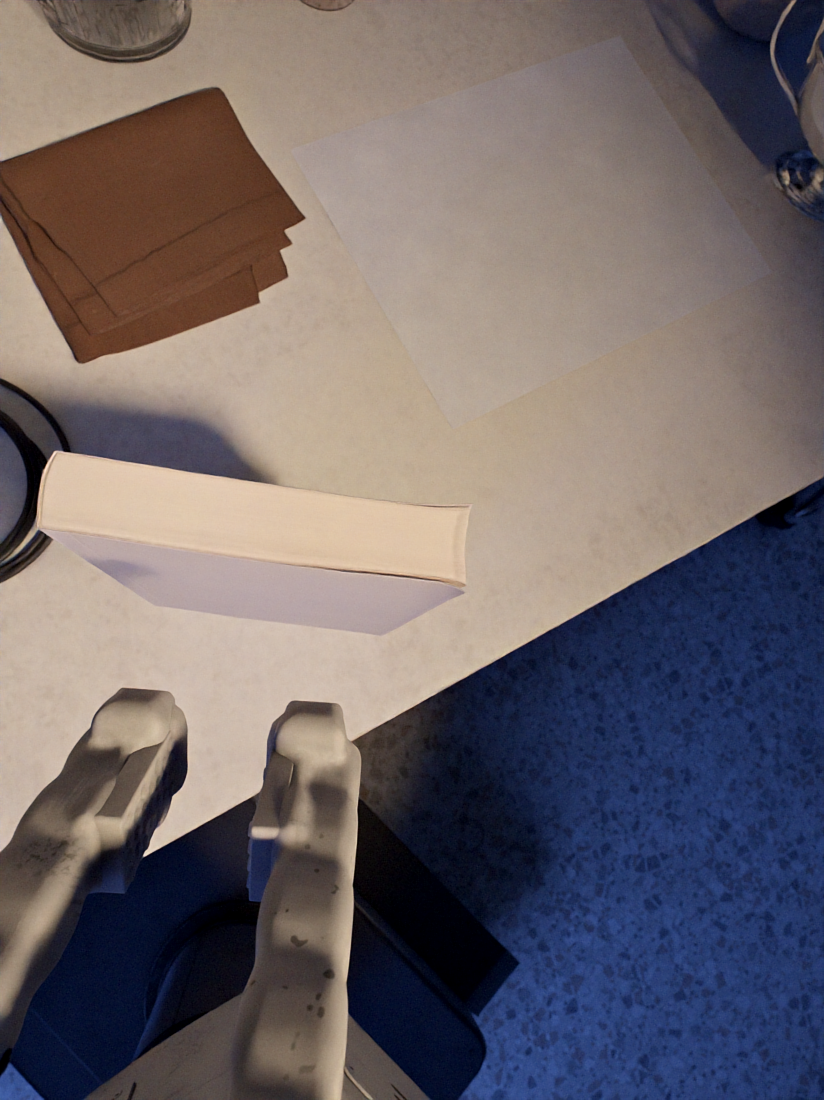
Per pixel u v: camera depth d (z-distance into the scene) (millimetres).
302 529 211
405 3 491
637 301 474
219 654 380
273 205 435
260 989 100
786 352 489
